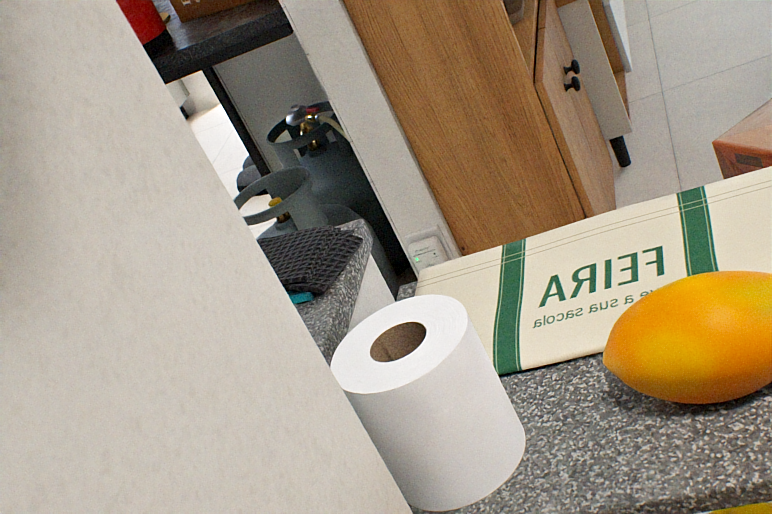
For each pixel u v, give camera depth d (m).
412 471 0.672
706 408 0.663
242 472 0.462
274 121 2.987
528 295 0.837
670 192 2.572
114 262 0.418
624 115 2.659
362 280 0.982
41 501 0.344
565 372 0.751
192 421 0.437
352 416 0.589
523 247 0.900
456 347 0.644
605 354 0.673
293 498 0.499
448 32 1.943
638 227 0.848
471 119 2.032
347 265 0.951
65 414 0.366
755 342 0.619
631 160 2.792
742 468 0.611
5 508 0.329
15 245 0.367
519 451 0.694
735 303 0.628
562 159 2.054
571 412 0.713
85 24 0.449
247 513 0.457
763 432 0.627
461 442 0.659
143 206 0.449
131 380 0.406
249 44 2.015
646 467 0.642
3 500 0.329
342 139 2.699
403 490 0.696
